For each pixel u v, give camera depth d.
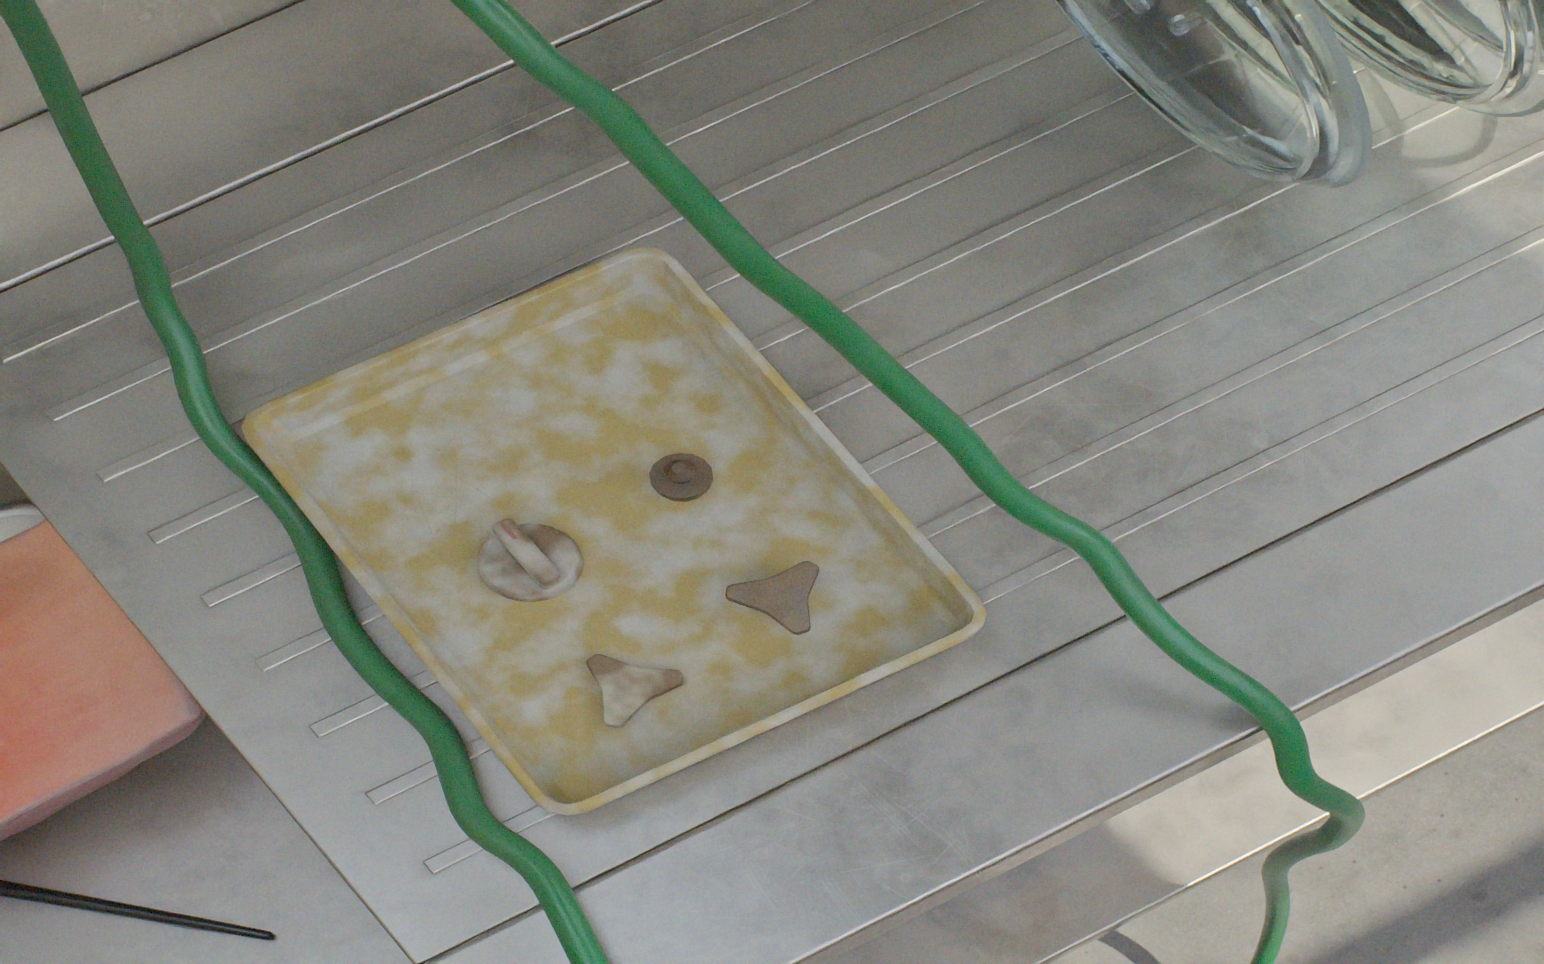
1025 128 1.378
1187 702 1.252
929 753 1.246
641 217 1.364
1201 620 1.267
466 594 1.283
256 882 1.499
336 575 1.275
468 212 1.368
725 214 1.074
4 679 1.387
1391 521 1.284
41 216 1.369
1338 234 1.349
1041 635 1.271
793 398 1.284
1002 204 1.361
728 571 1.284
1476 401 1.312
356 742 1.260
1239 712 1.249
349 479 1.308
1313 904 2.090
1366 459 1.301
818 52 1.399
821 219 1.360
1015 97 1.385
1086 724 1.249
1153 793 1.263
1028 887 1.886
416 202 1.371
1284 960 2.074
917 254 1.351
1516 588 1.269
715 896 1.222
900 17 1.406
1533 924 2.079
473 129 1.386
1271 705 1.229
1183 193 1.361
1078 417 1.314
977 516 1.295
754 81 1.393
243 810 1.516
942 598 1.267
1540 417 1.303
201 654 1.279
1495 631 1.950
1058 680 1.258
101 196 1.230
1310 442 1.303
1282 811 1.902
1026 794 1.237
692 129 1.380
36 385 1.336
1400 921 2.083
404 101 1.389
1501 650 1.944
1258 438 1.307
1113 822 1.903
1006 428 1.313
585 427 1.315
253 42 1.406
